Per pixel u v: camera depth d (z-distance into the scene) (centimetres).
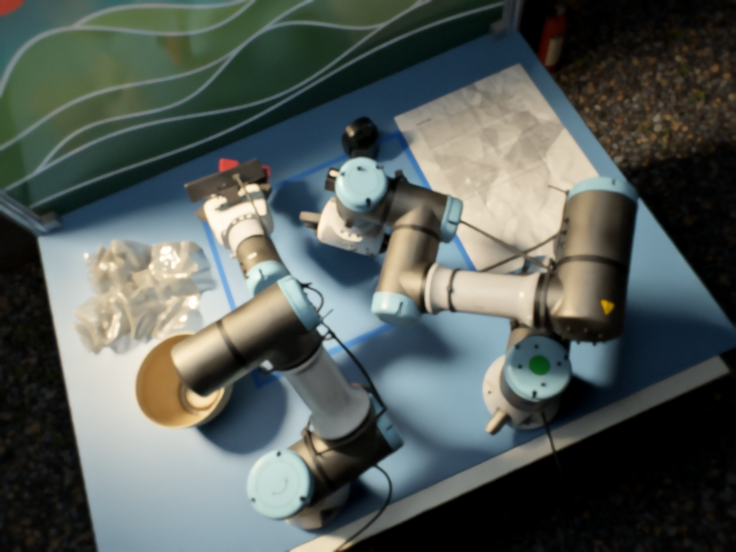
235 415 99.9
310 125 121.2
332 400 72.3
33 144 102.1
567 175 109.0
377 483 92.7
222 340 64.0
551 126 113.5
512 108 116.3
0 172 104.6
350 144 111.8
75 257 116.4
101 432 101.8
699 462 163.9
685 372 93.3
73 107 98.7
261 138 121.6
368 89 122.8
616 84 215.2
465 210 109.0
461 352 98.9
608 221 58.4
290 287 65.5
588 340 57.8
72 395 105.2
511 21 119.6
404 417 96.0
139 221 117.7
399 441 77.8
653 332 96.0
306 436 78.5
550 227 105.5
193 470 97.3
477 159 112.9
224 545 92.1
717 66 211.3
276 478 75.0
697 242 187.6
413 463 93.1
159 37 93.6
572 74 218.4
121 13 87.5
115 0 85.4
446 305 64.4
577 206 60.9
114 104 101.5
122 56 93.9
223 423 99.6
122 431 101.4
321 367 70.1
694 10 222.3
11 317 210.4
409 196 69.1
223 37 98.4
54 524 180.9
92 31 88.2
